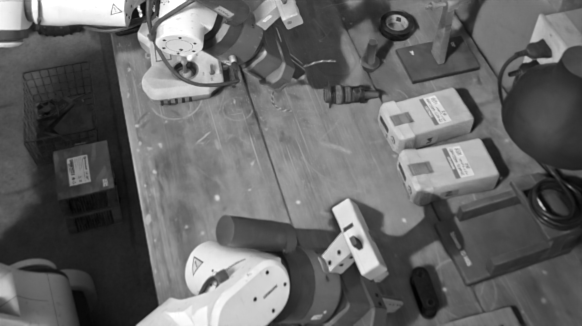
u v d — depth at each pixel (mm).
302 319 899
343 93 1312
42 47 2528
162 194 1207
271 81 1165
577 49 908
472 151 1204
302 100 1338
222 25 1095
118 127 2291
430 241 1144
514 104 952
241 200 1197
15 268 1274
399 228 1160
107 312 1888
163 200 1199
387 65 1394
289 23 1097
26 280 1277
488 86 1356
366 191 1206
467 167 1182
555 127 908
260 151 1263
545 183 1111
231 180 1224
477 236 1131
